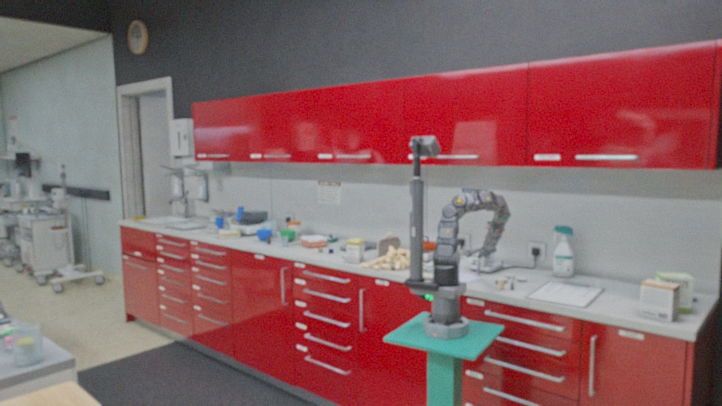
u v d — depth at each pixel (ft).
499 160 7.412
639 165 6.221
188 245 12.052
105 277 19.693
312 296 9.351
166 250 12.766
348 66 10.619
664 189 7.023
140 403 10.031
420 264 6.136
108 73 17.958
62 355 5.112
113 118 18.018
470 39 8.753
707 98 5.713
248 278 10.600
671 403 5.634
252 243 10.714
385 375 8.355
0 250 23.083
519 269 8.220
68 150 21.002
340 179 11.025
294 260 9.593
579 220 7.807
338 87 9.353
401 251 8.653
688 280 5.913
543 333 6.526
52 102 21.689
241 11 12.774
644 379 5.793
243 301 10.791
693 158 5.851
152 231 13.165
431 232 9.604
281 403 9.975
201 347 12.523
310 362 9.552
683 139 5.898
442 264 6.074
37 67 22.484
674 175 6.930
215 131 12.049
